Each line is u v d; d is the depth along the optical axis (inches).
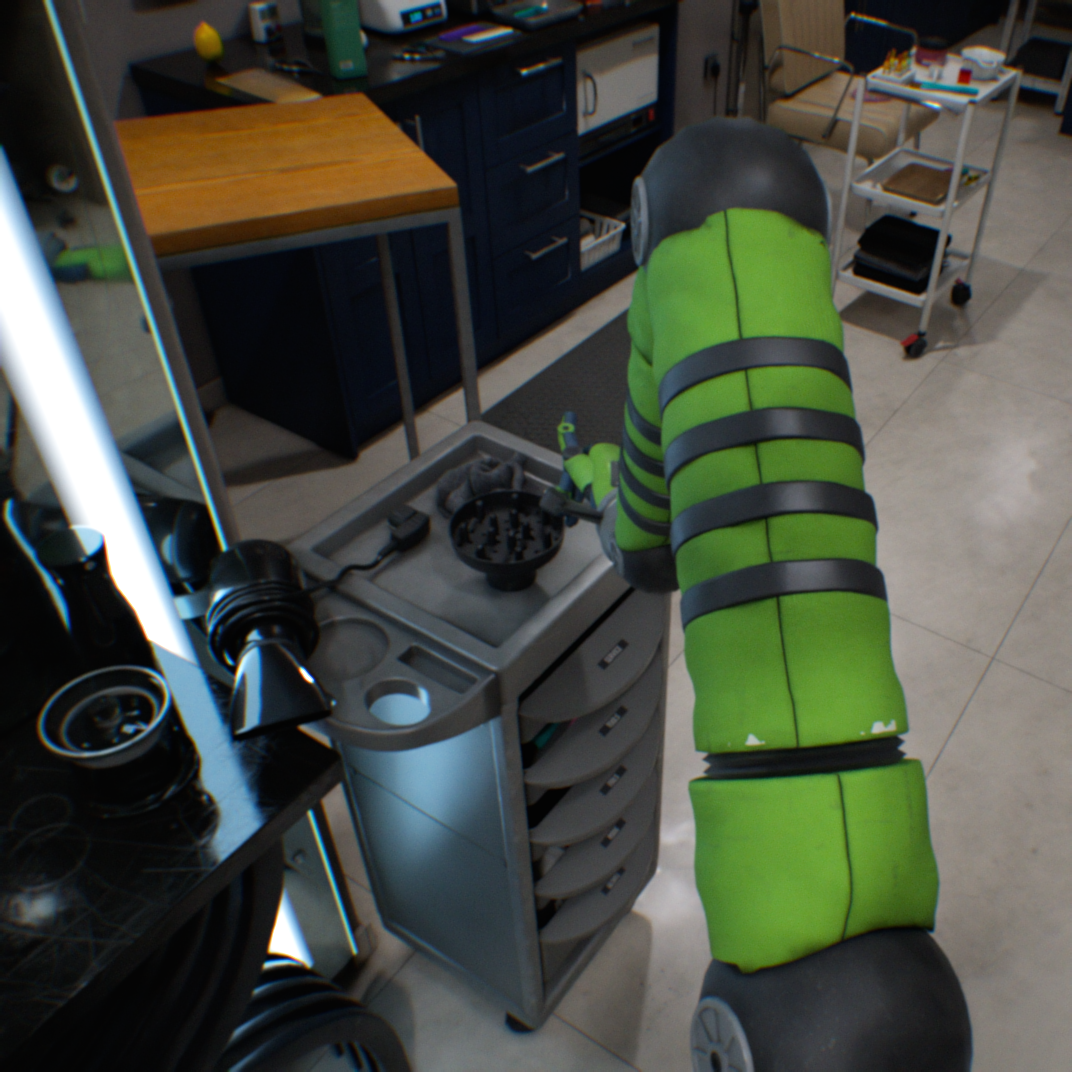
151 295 37.81
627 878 61.96
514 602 46.59
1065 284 152.56
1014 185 180.60
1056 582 102.34
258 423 113.53
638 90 129.33
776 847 16.63
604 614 54.86
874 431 120.24
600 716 51.95
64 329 34.22
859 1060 15.86
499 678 42.39
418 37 103.57
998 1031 68.22
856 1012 16.13
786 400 18.62
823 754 17.00
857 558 18.32
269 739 38.72
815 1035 16.02
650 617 50.92
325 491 105.52
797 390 18.72
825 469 18.49
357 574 47.29
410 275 105.64
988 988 70.40
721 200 19.74
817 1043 15.97
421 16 104.04
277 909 43.26
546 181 119.13
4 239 31.55
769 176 19.81
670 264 19.93
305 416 109.25
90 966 31.89
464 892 57.09
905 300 131.21
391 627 43.96
